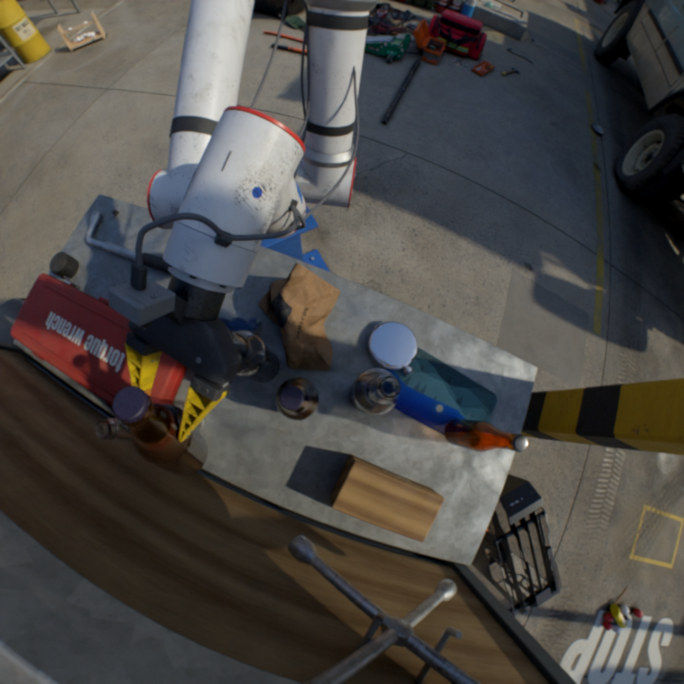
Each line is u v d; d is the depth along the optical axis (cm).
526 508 82.7
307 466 55.7
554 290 157.8
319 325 61.0
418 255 155.2
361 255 152.9
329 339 61.0
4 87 180.2
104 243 59.7
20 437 28.8
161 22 204.9
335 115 40.2
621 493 134.2
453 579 46.3
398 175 166.4
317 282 55.0
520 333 150.1
